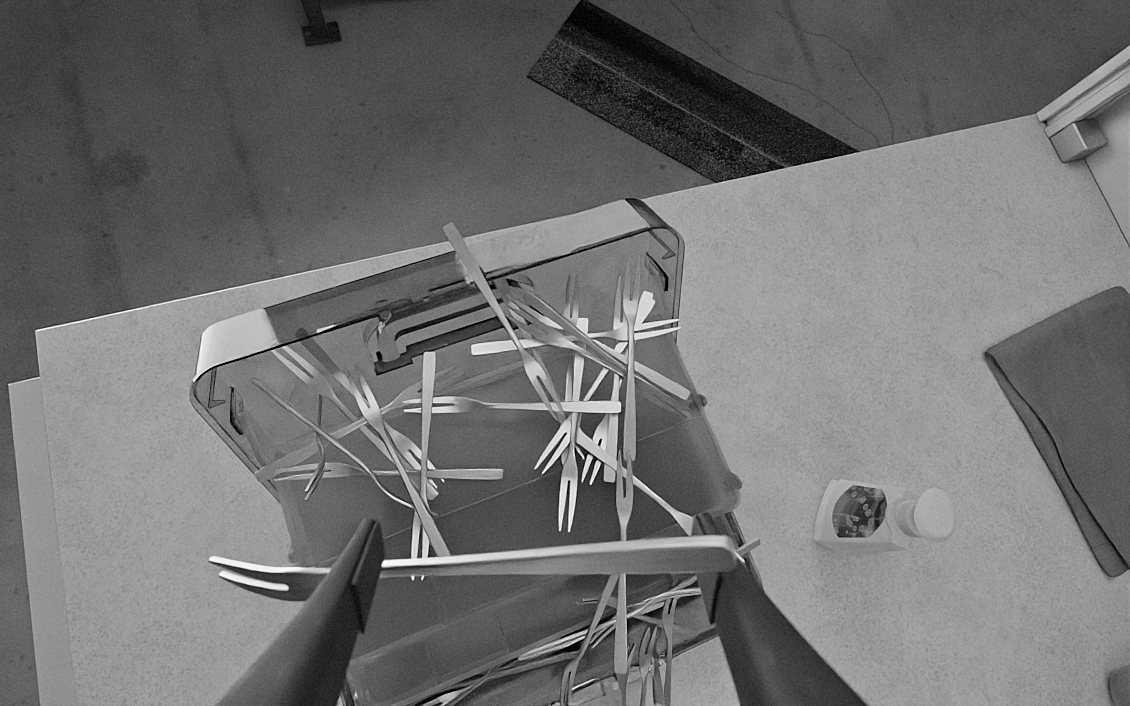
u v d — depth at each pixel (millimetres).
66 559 582
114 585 581
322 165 1634
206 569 593
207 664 574
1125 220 802
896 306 745
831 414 702
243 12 1719
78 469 601
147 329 641
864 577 661
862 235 764
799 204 765
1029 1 2058
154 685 565
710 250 736
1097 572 692
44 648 565
